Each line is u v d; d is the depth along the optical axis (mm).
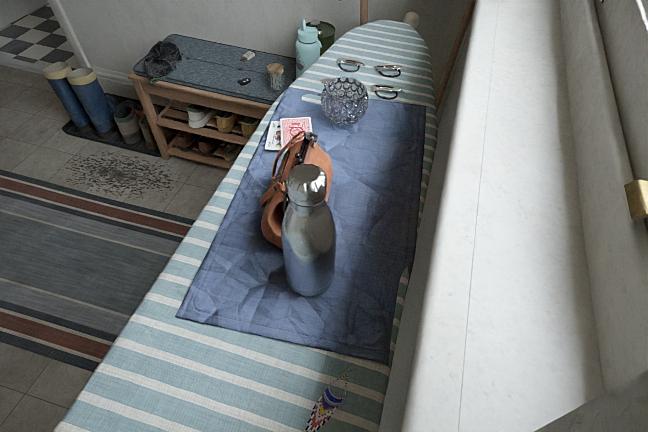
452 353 354
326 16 1675
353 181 762
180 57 1704
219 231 678
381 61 1036
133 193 1921
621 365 325
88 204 1866
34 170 1995
